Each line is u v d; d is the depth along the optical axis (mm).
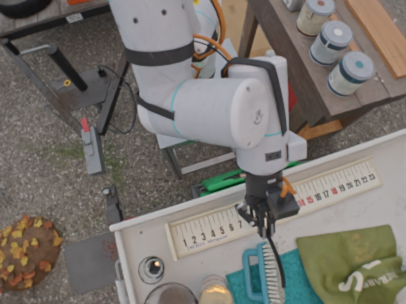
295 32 974
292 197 432
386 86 900
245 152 447
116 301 1390
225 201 694
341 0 1036
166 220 678
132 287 602
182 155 1664
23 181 1609
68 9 1523
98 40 1965
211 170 1632
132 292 596
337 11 1016
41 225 1491
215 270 638
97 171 1163
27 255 1398
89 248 923
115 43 1954
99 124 1284
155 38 339
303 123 1100
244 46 1500
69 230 1513
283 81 400
